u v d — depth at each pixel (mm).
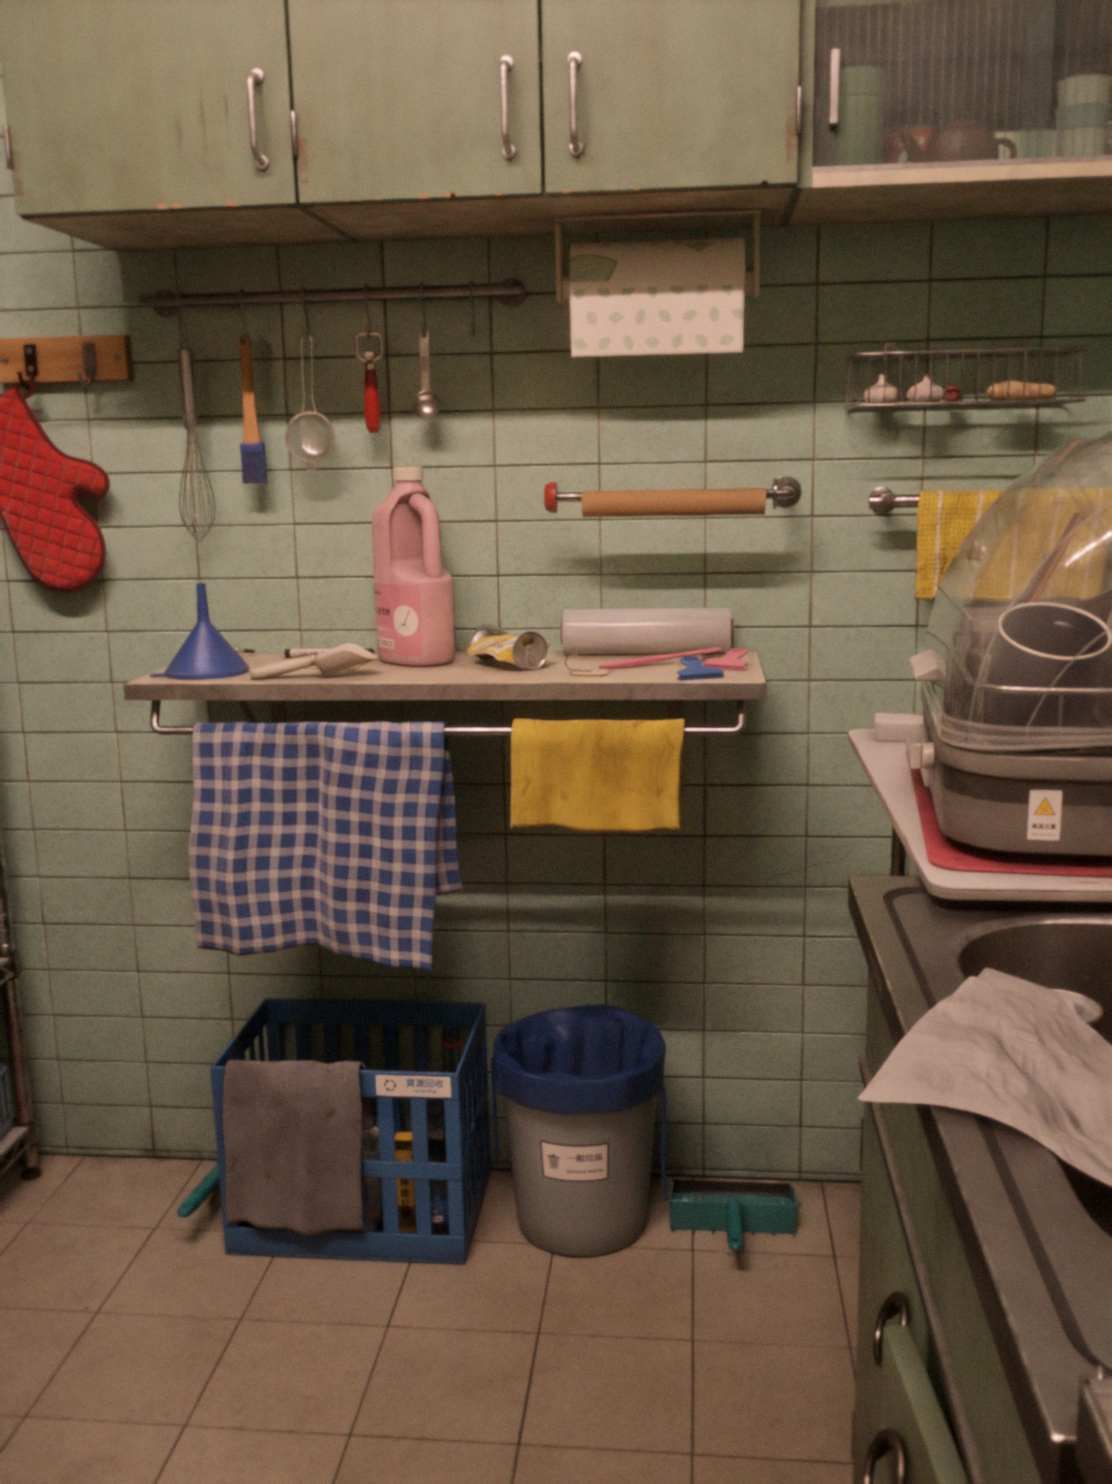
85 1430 1623
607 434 1931
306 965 2153
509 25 1552
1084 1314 610
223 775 1805
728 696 1709
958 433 1882
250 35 1583
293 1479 1539
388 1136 1908
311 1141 1897
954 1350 829
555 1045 2068
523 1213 1984
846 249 1846
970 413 1875
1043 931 1124
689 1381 1687
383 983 2146
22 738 2121
